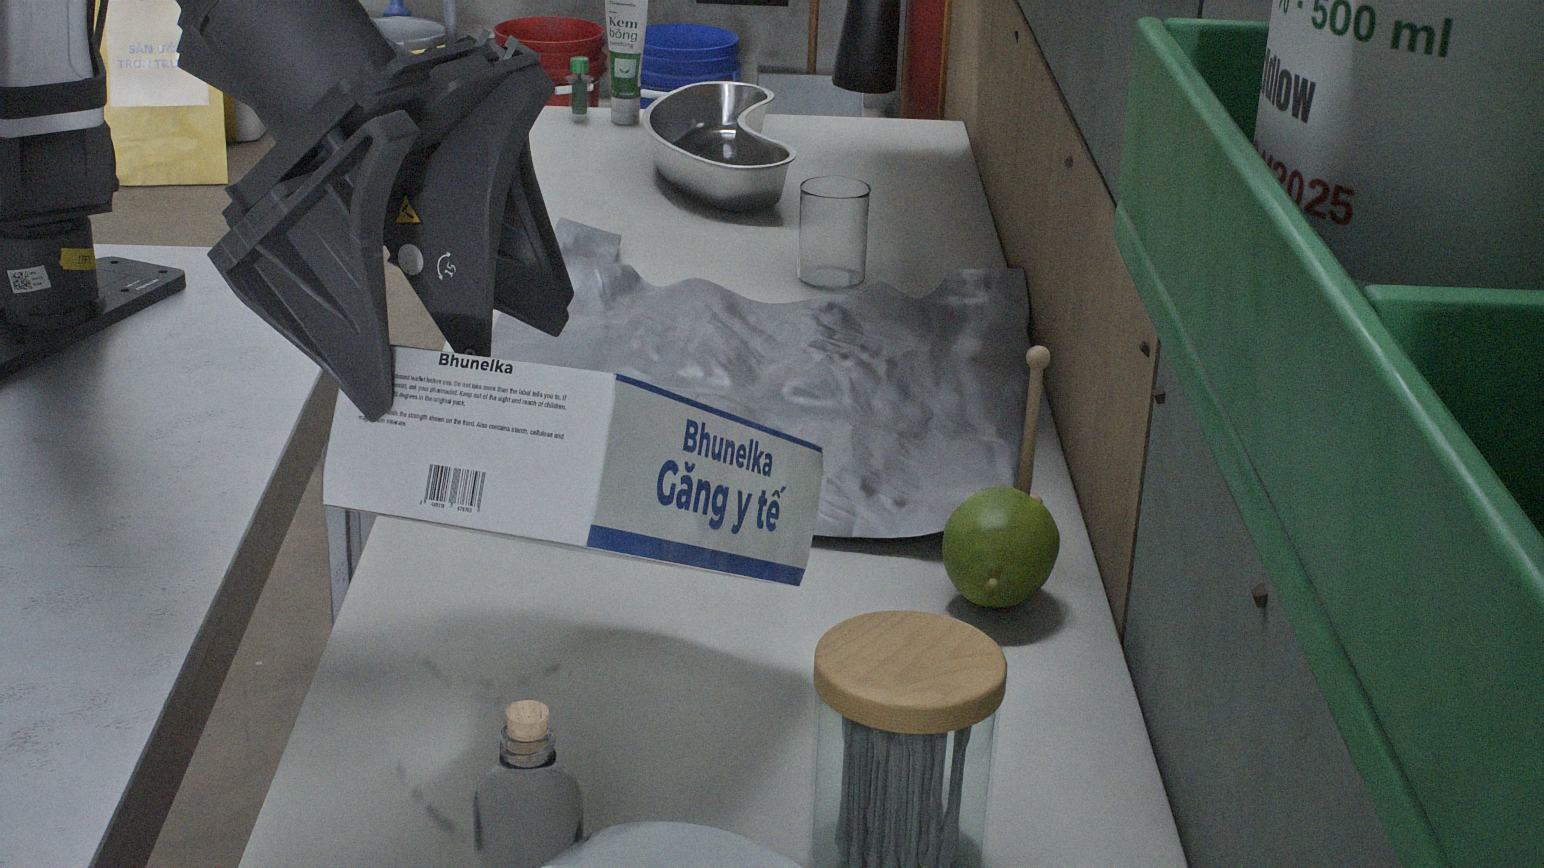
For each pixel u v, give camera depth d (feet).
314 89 2.473
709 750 2.919
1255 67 1.539
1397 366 0.914
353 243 2.419
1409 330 1.001
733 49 15.307
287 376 4.099
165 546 3.427
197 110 14.282
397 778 2.827
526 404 2.480
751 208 5.105
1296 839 2.216
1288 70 1.227
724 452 2.738
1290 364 1.067
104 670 3.065
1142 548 3.122
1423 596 0.847
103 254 4.701
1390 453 0.896
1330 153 1.204
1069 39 4.030
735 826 2.754
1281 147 1.243
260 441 3.816
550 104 15.313
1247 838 2.426
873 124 5.912
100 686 3.024
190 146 14.318
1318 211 1.221
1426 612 0.842
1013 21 4.929
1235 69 1.540
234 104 15.221
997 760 2.924
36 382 4.025
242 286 2.505
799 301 4.522
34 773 2.815
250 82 2.504
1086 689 3.110
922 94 6.784
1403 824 0.862
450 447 2.512
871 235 5.010
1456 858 0.798
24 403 3.932
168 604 3.251
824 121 5.921
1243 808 2.450
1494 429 1.023
